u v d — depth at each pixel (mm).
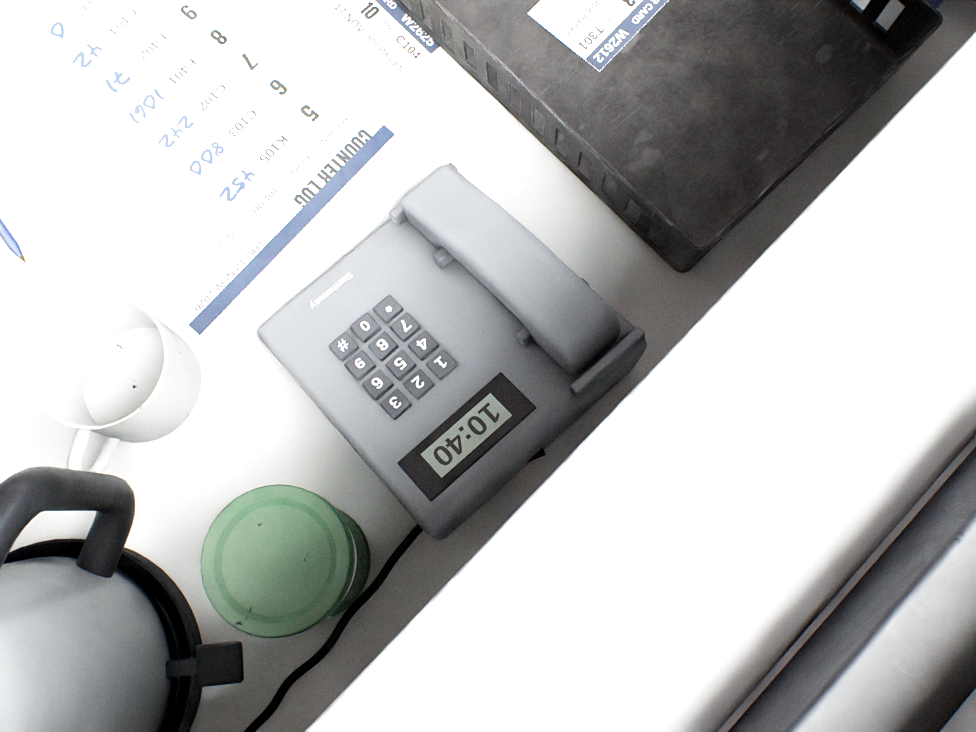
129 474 658
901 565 285
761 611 306
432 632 305
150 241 690
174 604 617
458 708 300
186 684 608
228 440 663
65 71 720
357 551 580
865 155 340
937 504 302
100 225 693
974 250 332
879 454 317
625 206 666
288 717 623
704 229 691
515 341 617
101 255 692
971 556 267
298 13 733
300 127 709
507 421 594
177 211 695
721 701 300
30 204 701
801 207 699
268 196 697
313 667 630
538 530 312
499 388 604
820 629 301
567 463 317
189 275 684
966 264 331
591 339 578
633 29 725
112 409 664
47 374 614
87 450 661
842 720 258
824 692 260
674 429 319
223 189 699
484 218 617
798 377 323
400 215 665
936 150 340
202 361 675
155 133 708
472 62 720
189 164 703
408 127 714
